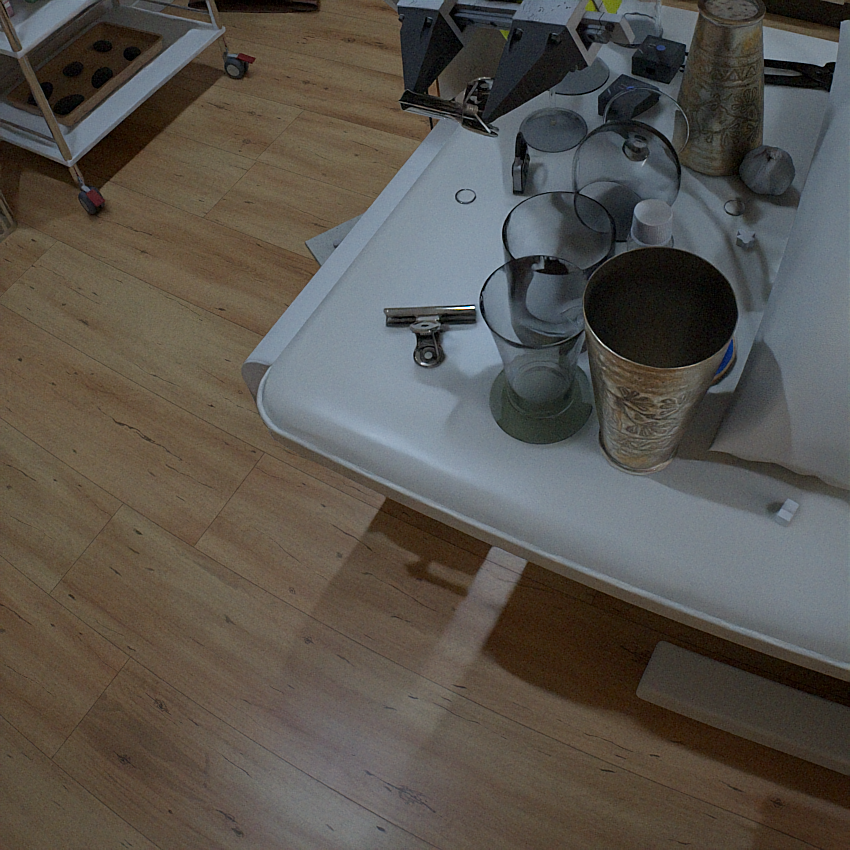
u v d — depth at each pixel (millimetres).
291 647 1096
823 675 944
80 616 1154
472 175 846
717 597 515
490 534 604
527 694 1005
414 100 582
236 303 1594
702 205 771
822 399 513
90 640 1124
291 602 1147
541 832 865
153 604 1163
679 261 535
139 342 1551
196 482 1316
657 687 912
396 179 1073
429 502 619
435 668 1050
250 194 1819
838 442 508
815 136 817
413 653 1070
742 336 658
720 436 551
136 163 1955
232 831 904
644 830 845
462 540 1189
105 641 1122
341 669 1064
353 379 685
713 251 728
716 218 756
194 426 1398
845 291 519
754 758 884
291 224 1734
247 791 944
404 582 1151
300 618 1127
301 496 1277
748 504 552
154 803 937
